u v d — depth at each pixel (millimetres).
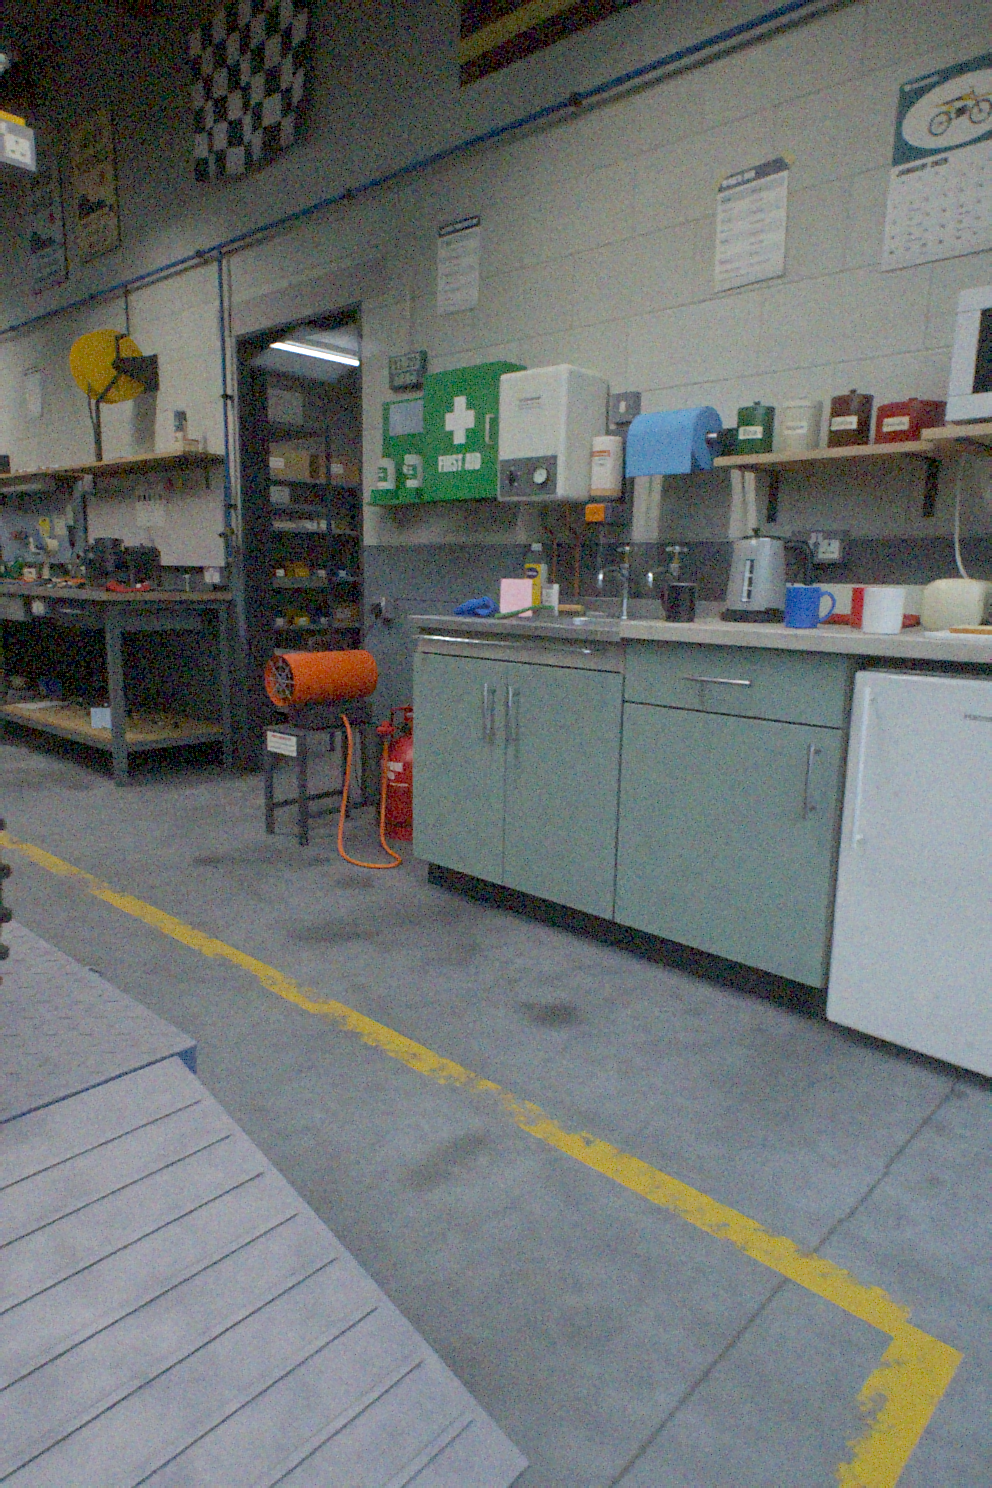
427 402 3366
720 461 2516
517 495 2992
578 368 2861
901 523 2434
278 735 3491
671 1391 1196
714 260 2703
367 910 2831
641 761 2370
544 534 3243
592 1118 1776
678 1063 1980
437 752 2888
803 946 2126
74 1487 988
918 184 2319
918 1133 1755
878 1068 1981
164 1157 1393
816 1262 1421
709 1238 1466
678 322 2802
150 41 4538
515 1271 1389
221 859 3303
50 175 5367
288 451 7603
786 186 2536
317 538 8409
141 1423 1055
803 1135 1738
